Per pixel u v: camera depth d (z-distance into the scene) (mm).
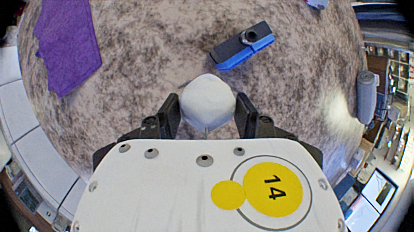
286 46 162
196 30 141
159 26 131
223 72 167
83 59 118
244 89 179
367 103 194
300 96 198
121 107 161
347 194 938
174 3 121
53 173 412
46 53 63
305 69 180
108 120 164
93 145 174
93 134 167
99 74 137
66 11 63
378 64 498
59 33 70
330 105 223
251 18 141
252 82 177
